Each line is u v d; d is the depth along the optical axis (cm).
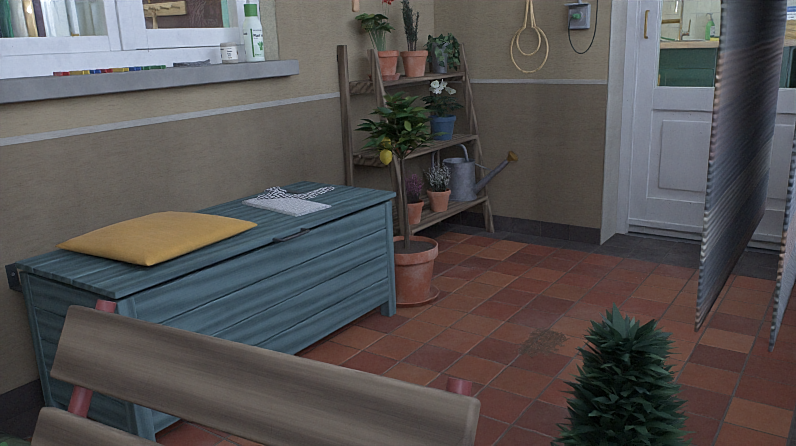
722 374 206.4
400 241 280.3
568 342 231.2
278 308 205.8
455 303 268.0
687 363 213.9
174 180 233.4
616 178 341.6
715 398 193.3
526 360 219.8
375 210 241.0
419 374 213.1
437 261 318.2
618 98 328.3
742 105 89.3
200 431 186.3
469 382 42.3
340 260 227.9
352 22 301.7
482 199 350.8
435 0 352.7
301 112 281.3
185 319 177.0
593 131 322.1
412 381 208.9
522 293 275.7
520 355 223.5
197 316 180.2
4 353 192.9
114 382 52.7
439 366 217.8
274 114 268.7
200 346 49.8
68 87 193.3
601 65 312.8
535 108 335.7
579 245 333.9
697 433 177.2
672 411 51.2
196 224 191.6
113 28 218.8
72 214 204.5
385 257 249.9
